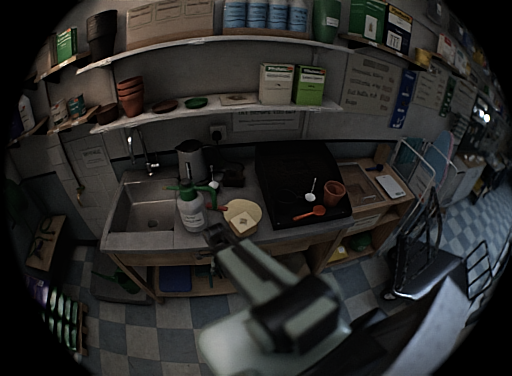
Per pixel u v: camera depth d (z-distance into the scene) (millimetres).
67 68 602
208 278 1364
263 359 342
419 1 634
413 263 1339
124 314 1146
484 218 2030
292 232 906
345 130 1327
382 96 1179
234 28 650
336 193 1038
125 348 908
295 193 965
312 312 282
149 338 1049
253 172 1205
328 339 379
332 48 735
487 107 1421
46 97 627
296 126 1231
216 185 1025
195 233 869
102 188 1181
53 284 1010
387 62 1006
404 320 266
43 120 658
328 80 1068
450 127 1536
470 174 1812
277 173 1060
